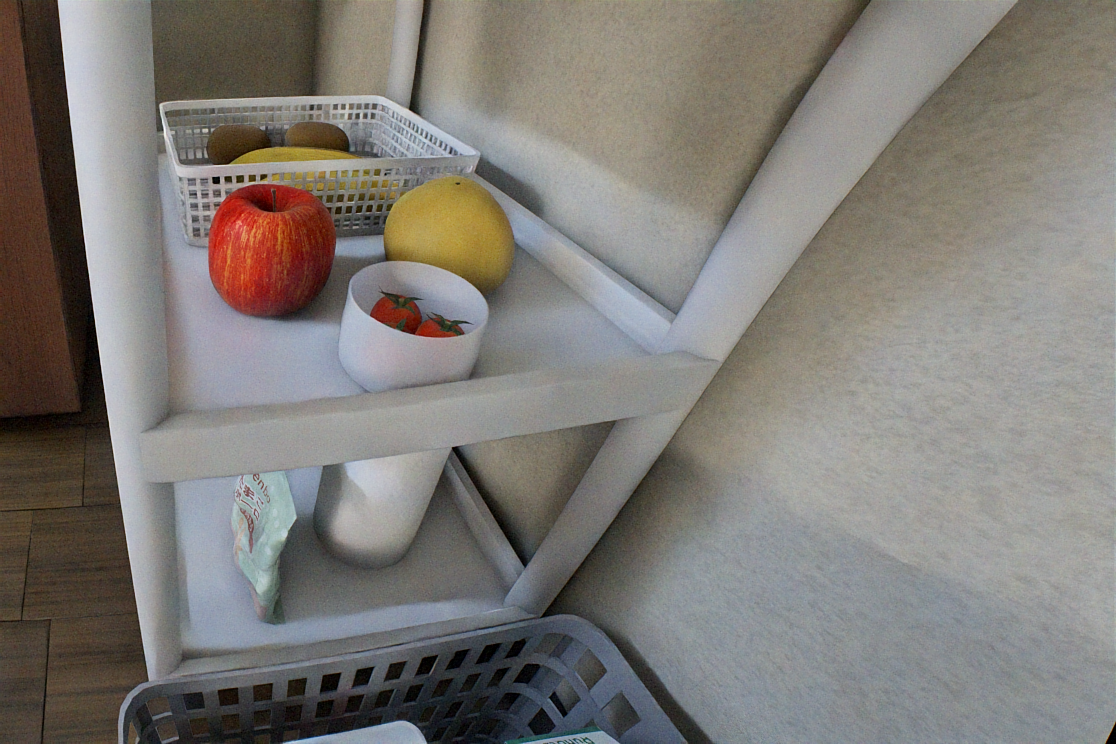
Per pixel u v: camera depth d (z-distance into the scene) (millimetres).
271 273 329
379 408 256
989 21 181
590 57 370
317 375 309
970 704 217
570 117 397
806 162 217
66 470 763
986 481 206
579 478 410
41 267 650
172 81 991
